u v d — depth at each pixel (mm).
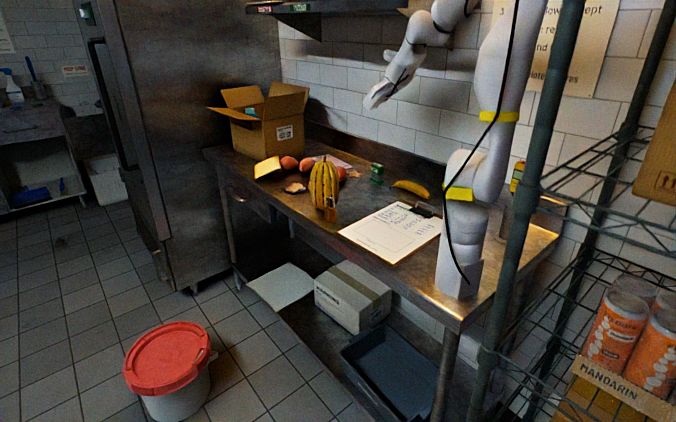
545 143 490
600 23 835
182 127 1714
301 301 1759
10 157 3056
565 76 454
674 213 834
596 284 1011
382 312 1604
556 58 447
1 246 2607
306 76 1803
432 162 1309
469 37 1096
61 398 1546
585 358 597
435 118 1274
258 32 1803
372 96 1001
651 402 542
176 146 1724
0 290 2176
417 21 845
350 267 1730
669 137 442
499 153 654
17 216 3011
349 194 1288
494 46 614
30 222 2918
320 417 1460
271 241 2300
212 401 1527
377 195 1279
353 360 1435
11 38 2840
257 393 1557
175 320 1943
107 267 2371
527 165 514
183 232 1890
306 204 1221
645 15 779
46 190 3078
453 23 793
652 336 524
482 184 672
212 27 1656
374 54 1412
